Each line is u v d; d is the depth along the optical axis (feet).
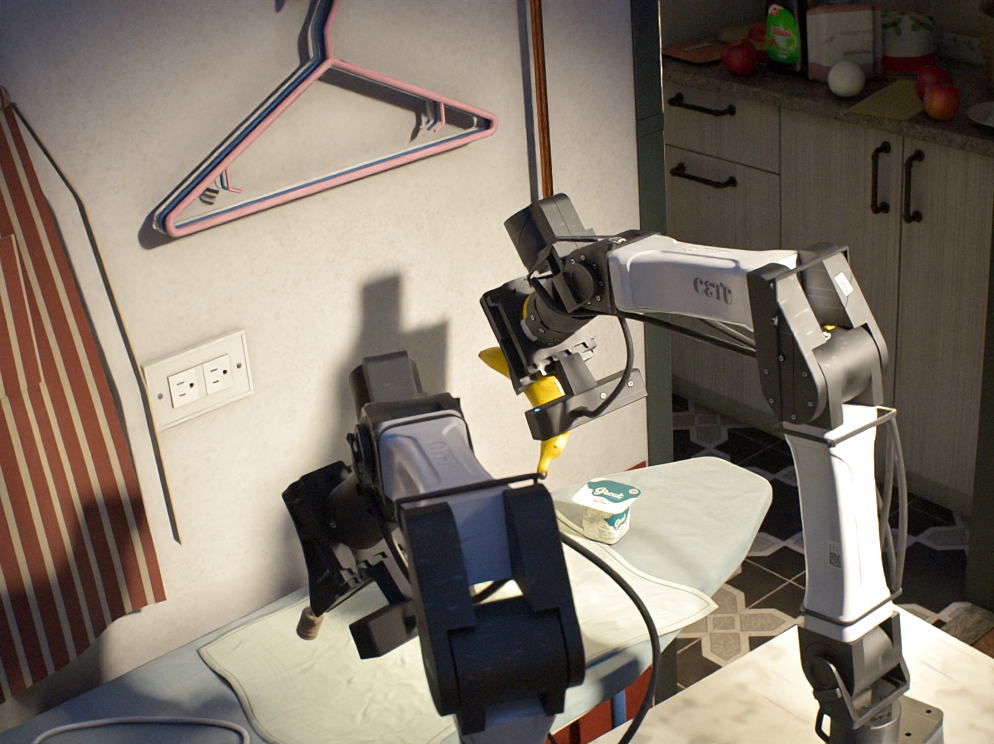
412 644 5.020
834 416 3.863
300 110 4.899
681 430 12.288
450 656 2.894
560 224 4.632
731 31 11.741
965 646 4.816
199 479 5.060
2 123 4.117
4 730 4.822
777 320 3.830
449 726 4.615
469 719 2.967
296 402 5.236
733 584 10.254
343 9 4.890
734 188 11.200
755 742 4.492
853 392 3.921
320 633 5.116
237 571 5.278
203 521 5.120
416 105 5.201
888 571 10.226
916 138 9.580
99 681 5.021
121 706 4.816
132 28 4.421
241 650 5.053
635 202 6.054
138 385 4.691
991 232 8.717
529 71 5.490
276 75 4.800
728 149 11.113
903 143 9.849
